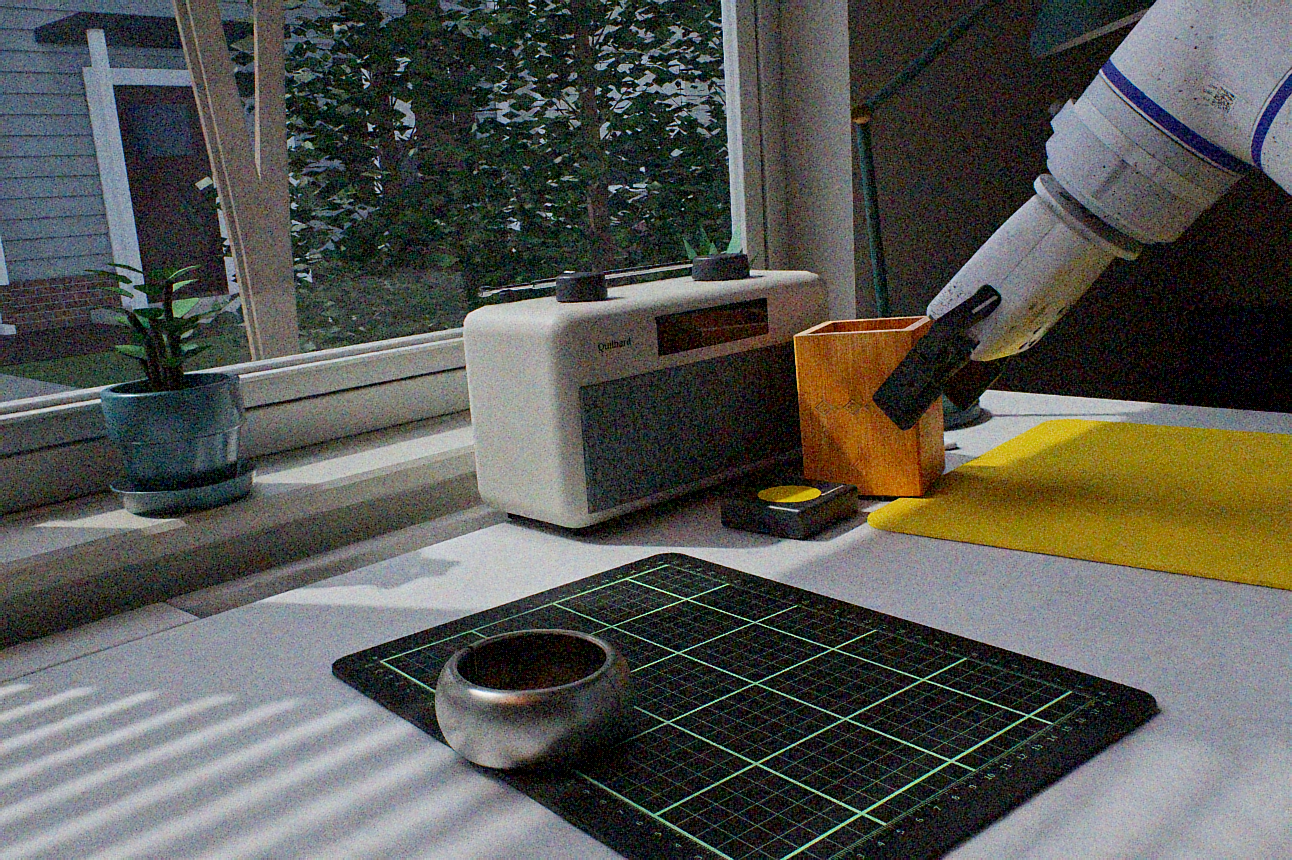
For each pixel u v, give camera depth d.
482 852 0.398
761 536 0.723
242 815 0.433
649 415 0.754
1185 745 0.438
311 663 0.571
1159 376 1.836
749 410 0.822
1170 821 0.390
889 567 0.651
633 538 0.736
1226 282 1.913
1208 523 0.681
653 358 0.753
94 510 0.726
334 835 0.415
